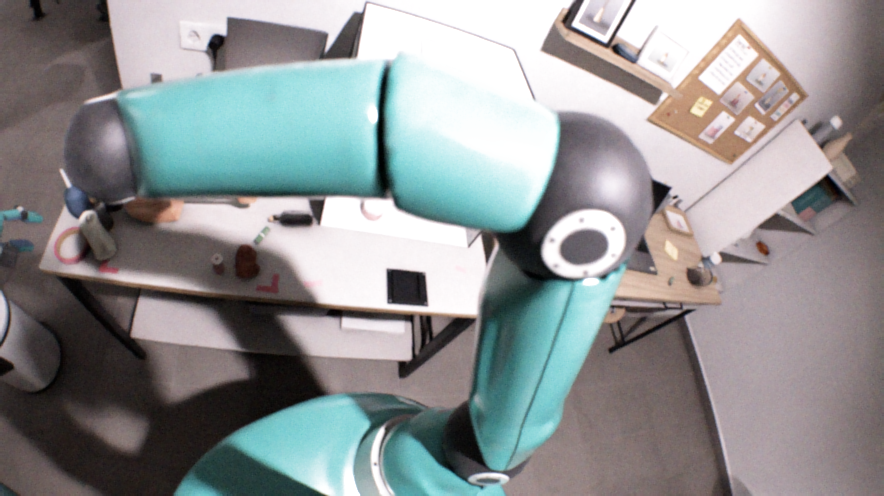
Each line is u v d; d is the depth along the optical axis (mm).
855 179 1247
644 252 1387
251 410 1259
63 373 990
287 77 155
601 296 200
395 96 146
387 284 891
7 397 826
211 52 872
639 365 2124
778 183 1311
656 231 1532
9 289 993
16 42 1460
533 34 961
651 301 1409
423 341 1687
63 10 1753
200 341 1143
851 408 1278
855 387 1284
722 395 2063
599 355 2040
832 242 1521
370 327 1390
